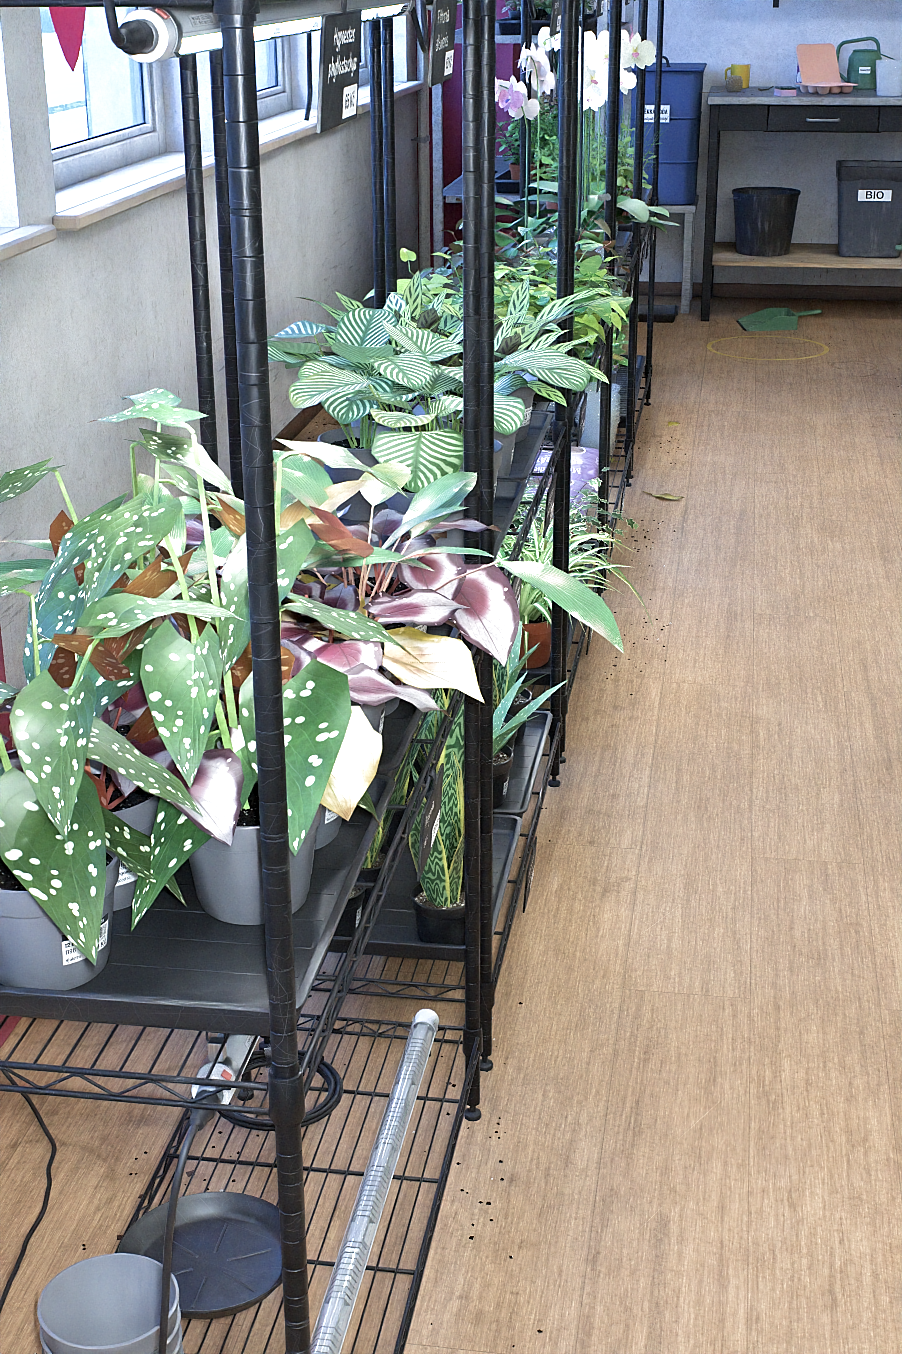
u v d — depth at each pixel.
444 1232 2.165
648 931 2.826
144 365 4.240
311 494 1.874
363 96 6.532
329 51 1.213
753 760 3.418
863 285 7.863
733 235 7.872
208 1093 1.299
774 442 5.620
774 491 5.112
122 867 1.493
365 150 6.561
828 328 7.302
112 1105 2.408
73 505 3.829
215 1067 1.358
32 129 3.503
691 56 7.633
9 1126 2.366
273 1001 1.261
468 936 2.272
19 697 1.274
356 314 2.591
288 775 1.366
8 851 1.277
